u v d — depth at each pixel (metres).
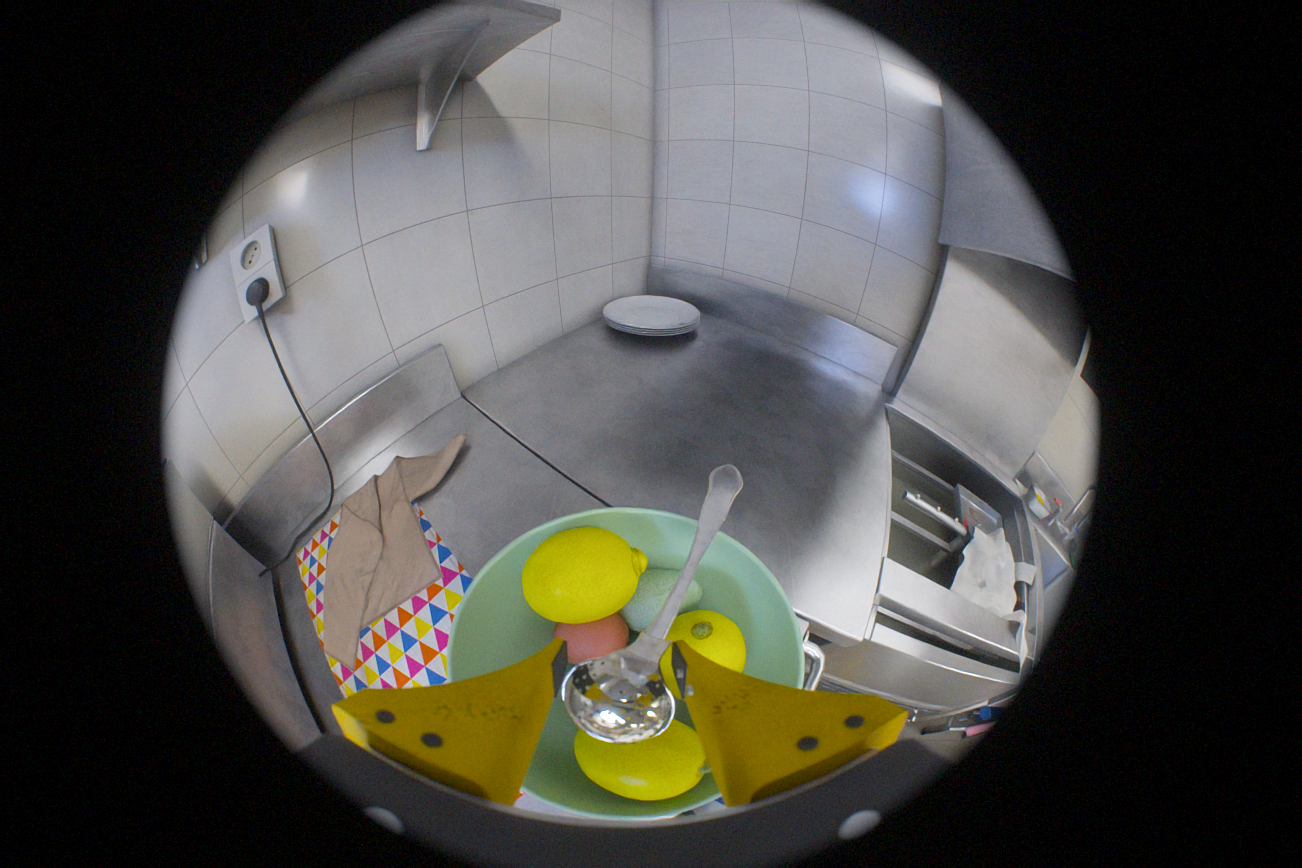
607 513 0.238
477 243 0.427
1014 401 0.265
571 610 0.169
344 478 0.357
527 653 0.202
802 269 0.606
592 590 0.171
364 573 0.249
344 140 0.108
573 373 0.587
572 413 0.495
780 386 0.565
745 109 0.387
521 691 0.050
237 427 0.146
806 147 0.383
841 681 0.319
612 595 0.175
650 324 0.714
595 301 0.765
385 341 0.371
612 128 0.469
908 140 0.185
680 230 0.747
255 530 0.175
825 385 0.578
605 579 0.176
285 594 0.172
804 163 0.418
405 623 0.219
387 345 0.377
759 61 0.242
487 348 0.564
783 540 0.320
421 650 0.201
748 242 0.653
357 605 0.213
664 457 0.424
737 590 0.220
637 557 0.201
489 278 0.488
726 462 0.416
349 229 0.221
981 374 0.338
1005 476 0.325
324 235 0.189
